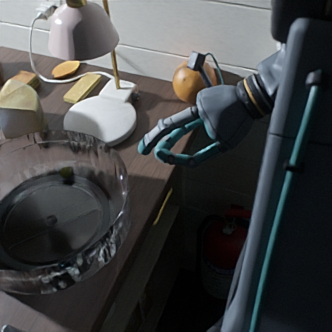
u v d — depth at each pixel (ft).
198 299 5.253
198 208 4.464
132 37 3.212
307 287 0.924
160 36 3.111
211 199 4.270
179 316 5.112
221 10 2.788
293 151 0.801
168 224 4.315
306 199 0.850
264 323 0.983
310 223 0.867
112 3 3.064
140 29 3.133
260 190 0.879
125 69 3.467
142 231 2.405
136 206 2.513
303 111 0.788
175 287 5.372
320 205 0.846
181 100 3.191
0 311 2.091
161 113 3.094
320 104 0.775
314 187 0.836
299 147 0.788
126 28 3.174
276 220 0.864
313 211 0.855
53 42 2.413
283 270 0.926
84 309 2.084
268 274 0.912
